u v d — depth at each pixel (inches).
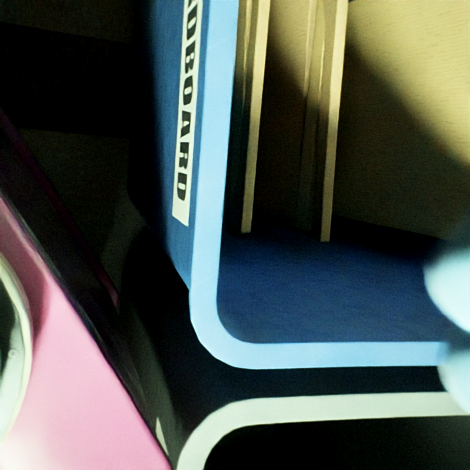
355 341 15.91
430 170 26.78
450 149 25.79
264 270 23.34
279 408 15.37
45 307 14.74
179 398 18.10
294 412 15.52
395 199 28.78
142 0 33.12
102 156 38.47
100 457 15.67
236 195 25.16
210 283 14.36
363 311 18.86
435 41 26.86
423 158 27.19
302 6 26.86
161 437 19.84
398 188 28.61
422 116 27.35
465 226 2.74
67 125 37.60
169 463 16.39
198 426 14.81
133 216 39.57
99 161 38.45
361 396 16.07
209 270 14.30
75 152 37.94
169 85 22.30
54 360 14.98
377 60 30.37
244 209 24.08
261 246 28.47
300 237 32.22
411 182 27.83
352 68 32.23
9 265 13.83
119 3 37.62
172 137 21.11
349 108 32.34
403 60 28.64
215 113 13.84
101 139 38.31
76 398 15.27
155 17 27.19
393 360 16.23
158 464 16.18
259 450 43.20
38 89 36.85
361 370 19.54
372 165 30.41
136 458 15.97
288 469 40.77
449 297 2.69
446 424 26.68
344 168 32.57
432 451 27.54
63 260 19.53
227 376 17.97
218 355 14.67
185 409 17.23
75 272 21.00
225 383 17.41
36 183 28.34
